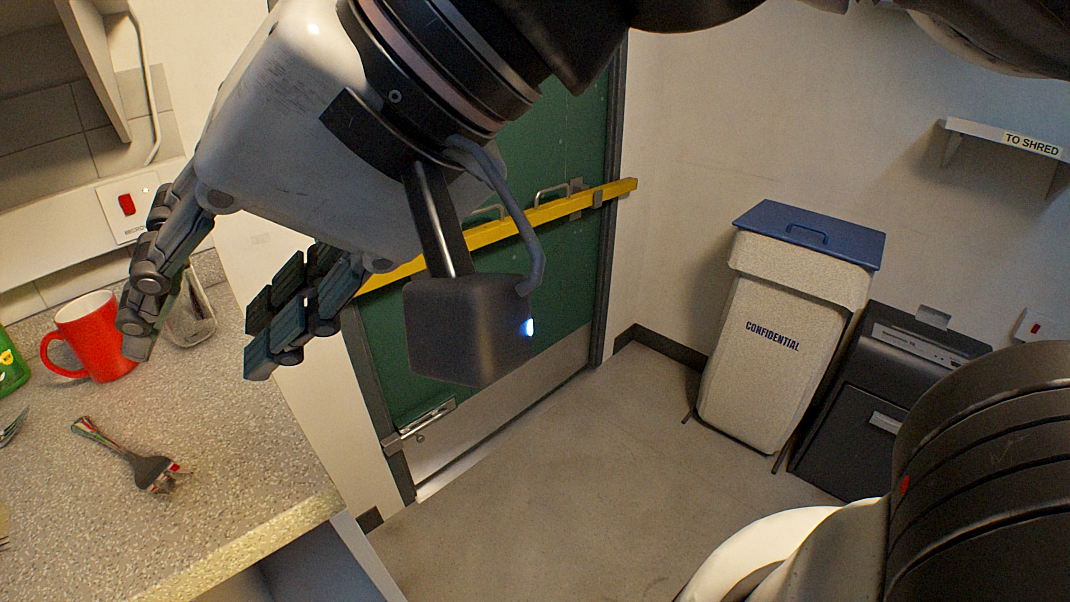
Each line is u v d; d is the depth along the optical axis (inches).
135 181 17.41
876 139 37.13
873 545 5.37
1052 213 25.75
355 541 13.41
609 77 46.47
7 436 11.30
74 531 8.85
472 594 37.38
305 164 4.11
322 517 11.92
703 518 44.03
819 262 35.95
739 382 47.93
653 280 67.78
